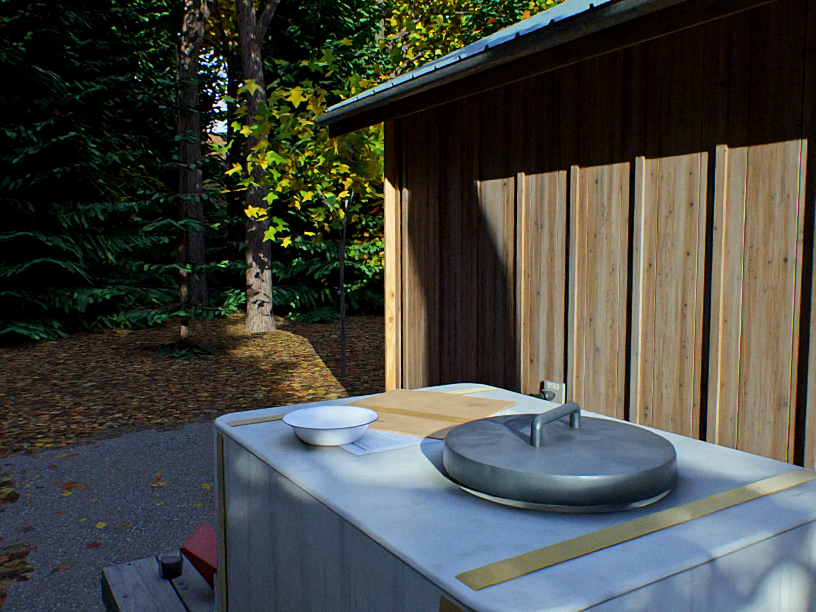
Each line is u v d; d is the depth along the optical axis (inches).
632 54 125.17
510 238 155.76
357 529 36.60
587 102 134.71
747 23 106.68
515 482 38.15
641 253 124.96
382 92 163.36
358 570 36.57
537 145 147.02
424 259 185.68
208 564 69.99
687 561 31.90
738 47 108.09
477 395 67.93
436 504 38.92
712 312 113.35
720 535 34.58
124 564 78.16
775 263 104.73
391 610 33.76
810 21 98.78
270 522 47.51
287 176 319.94
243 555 52.85
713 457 47.50
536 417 42.05
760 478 43.13
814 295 99.48
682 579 31.56
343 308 300.80
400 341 198.03
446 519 36.75
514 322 155.95
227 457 55.12
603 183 132.28
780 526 35.88
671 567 31.30
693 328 117.20
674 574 31.30
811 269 100.28
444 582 29.97
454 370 176.41
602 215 132.85
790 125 101.86
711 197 113.22
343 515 37.92
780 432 105.30
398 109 165.88
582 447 41.49
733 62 108.90
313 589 41.76
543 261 147.13
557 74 141.12
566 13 121.64
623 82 127.30
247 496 51.39
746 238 108.45
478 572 30.49
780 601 36.14
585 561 31.75
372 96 167.45
